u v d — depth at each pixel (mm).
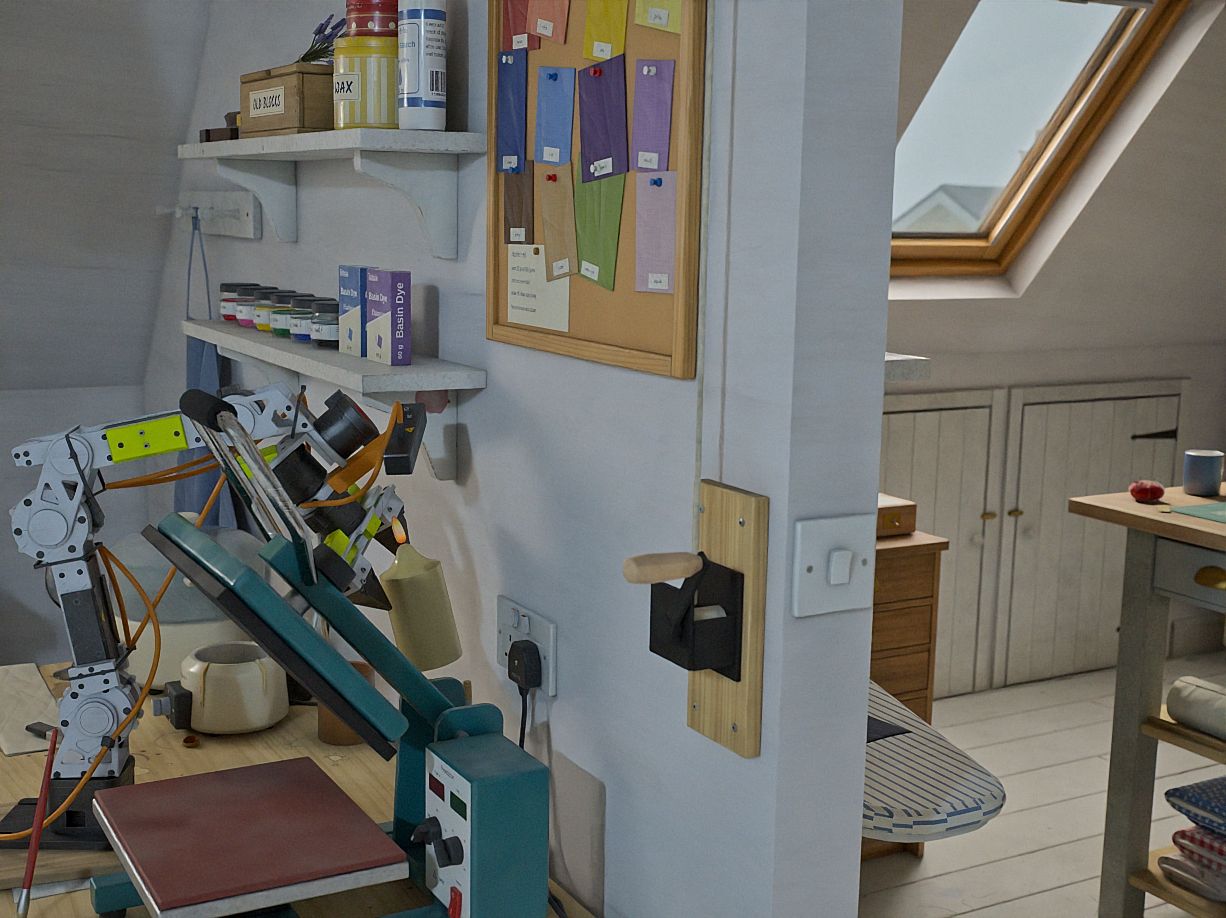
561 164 1622
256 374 2702
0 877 1667
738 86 1350
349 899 1663
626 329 1528
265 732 2176
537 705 1788
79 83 2838
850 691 1394
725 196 1379
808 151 1279
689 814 1503
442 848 1491
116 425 1737
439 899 1556
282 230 2438
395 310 1865
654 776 1558
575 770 1713
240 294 2362
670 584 1506
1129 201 4400
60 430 3428
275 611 1379
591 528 1643
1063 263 4522
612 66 1513
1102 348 4989
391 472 1692
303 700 2298
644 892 1592
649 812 1572
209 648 2225
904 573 3502
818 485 1339
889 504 3558
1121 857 3298
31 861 1574
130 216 3118
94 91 2862
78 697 1745
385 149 1776
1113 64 4089
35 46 2747
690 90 1387
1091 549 5087
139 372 3466
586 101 1564
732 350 1385
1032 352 4840
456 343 1926
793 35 1275
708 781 1468
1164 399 5147
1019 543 4920
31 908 1627
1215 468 3359
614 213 1530
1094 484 5046
